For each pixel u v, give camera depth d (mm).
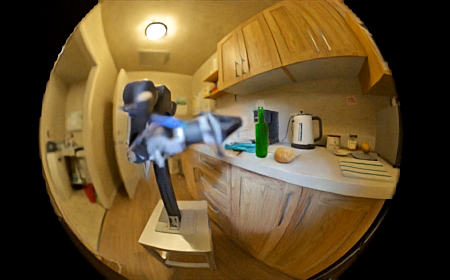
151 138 175
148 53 1137
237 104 1269
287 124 799
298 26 280
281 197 335
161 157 174
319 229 168
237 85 878
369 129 189
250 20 532
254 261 404
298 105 693
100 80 675
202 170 888
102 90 816
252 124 1118
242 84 851
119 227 488
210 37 1107
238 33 682
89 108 546
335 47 165
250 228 470
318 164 276
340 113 405
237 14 653
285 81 691
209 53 1534
